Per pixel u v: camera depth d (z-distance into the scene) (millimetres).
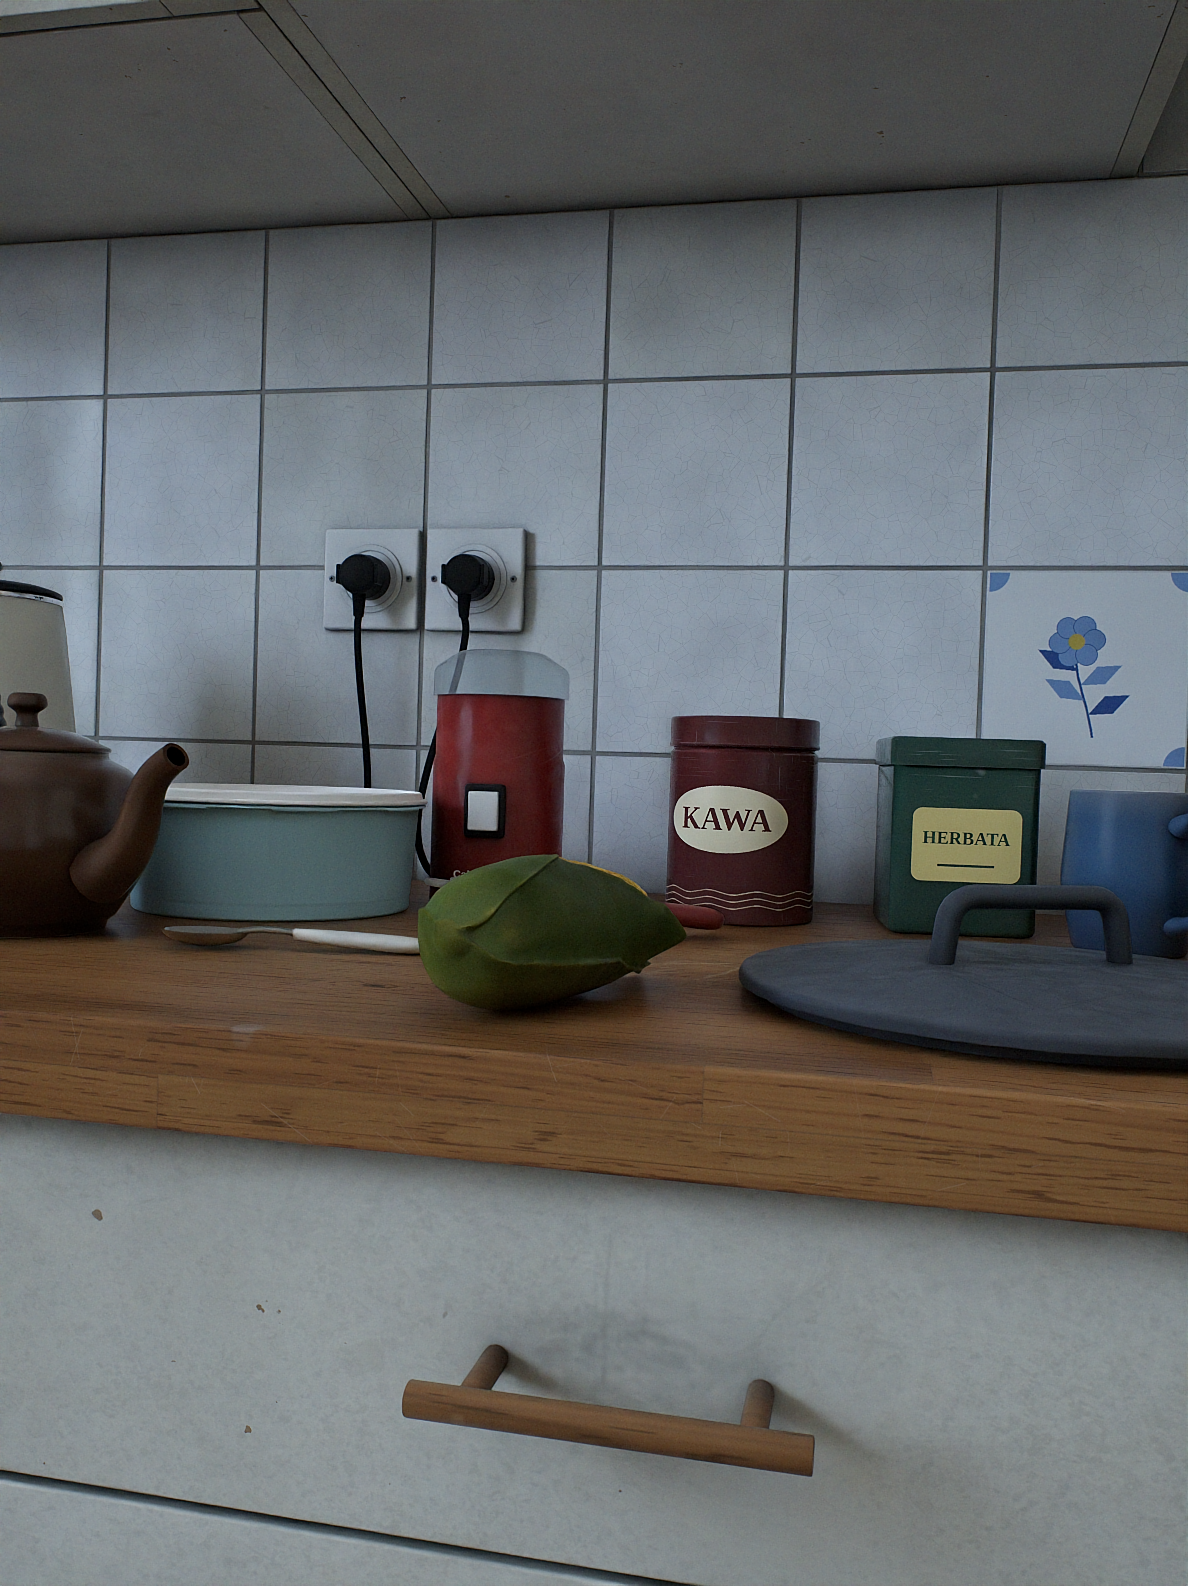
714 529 1025
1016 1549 433
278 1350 488
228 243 1110
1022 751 810
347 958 645
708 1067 436
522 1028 489
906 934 820
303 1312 486
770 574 1016
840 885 1008
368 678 1088
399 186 1015
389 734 1085
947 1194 419
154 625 1130
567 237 1047
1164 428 955
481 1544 472
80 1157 505
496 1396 429
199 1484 496
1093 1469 427
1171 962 603
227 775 1117
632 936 557
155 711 1130
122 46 827
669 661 1034
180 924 752
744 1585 452
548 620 1055
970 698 986
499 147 946
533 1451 468
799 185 991
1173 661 955
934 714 992
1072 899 567
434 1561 476
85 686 1144
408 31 799
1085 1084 428
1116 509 962
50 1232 508
